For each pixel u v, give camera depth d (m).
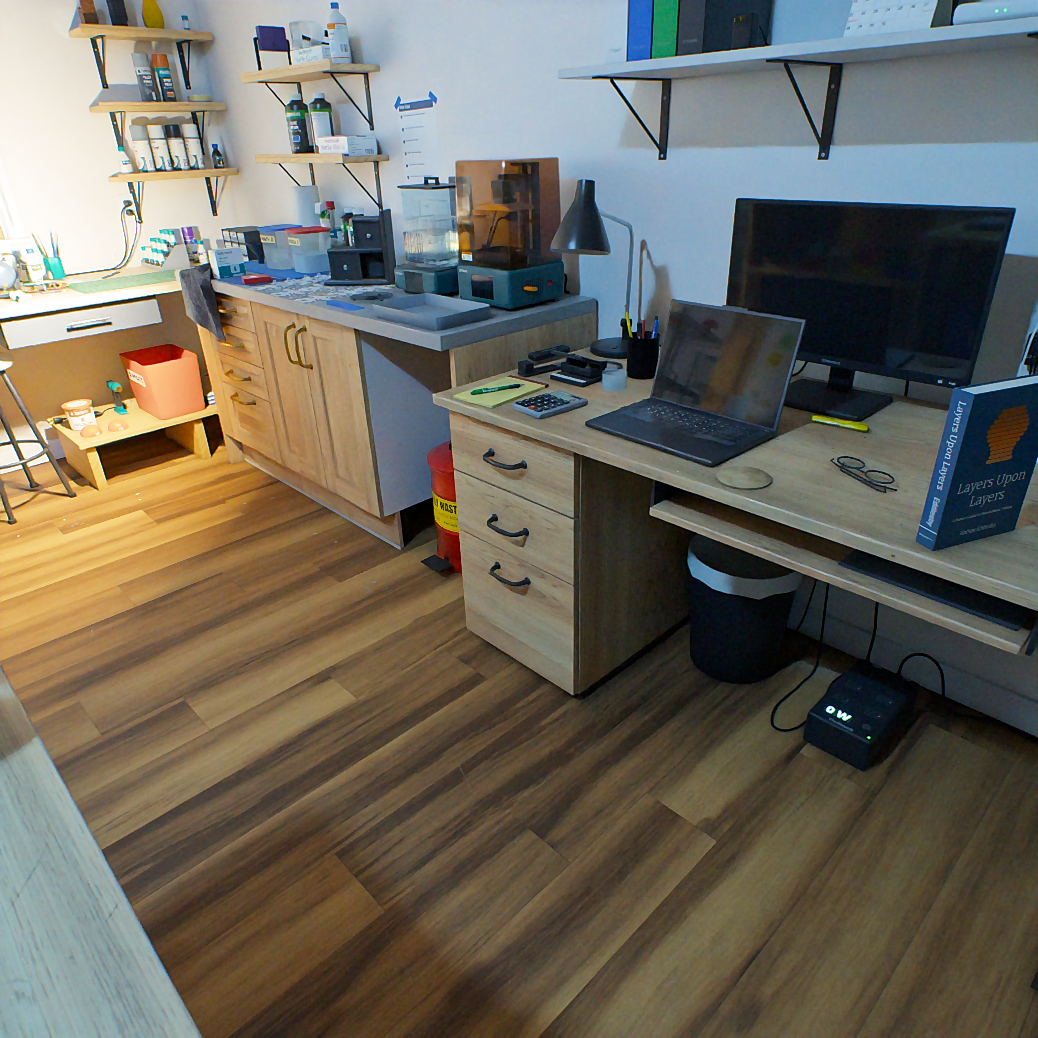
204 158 3.515
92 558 2.625
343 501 2.805
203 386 3.509
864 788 1.611
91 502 3.042
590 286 2.227
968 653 1.783
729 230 1.845
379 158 2.667
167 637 2.189
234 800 1.637
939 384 1.454
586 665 1.846
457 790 1.642
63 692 1.982
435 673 2.003
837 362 1.585
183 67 3.332
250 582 2.448
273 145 3.227
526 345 2.066
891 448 1.400
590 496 1.628
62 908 0.430
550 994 1.247
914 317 1.444
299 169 3.146
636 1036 1.185
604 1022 1.205
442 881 1.443
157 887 1.451
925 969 1.264
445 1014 1.224
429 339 1.880
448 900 1.407
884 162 1.545
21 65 2.944
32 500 3.077
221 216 3.651
